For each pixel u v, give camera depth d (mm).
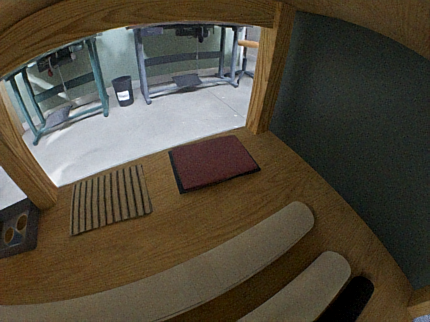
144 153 1019
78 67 1277
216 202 471
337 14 270
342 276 236
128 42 1419
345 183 519
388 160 347
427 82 166
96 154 990
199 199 474
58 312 145
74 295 235
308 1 257
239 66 2330
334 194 501
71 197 420
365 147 414
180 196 477
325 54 424
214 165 536
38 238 304
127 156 992
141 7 243
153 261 341
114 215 404
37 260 258
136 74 1720
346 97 423
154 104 1500
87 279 275
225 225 422
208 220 430
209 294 243
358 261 326
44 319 117
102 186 464
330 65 427
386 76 276
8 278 167
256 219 437
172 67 1892
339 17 291
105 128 1207
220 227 417
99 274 292
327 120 521
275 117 756
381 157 368
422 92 191
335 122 494
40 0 85
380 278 271
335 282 228
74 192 433
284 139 751
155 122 1275
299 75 555
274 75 534
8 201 597
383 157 361
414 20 63
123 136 1136
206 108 1465
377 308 208
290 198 488
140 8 243
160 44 1619
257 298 292
